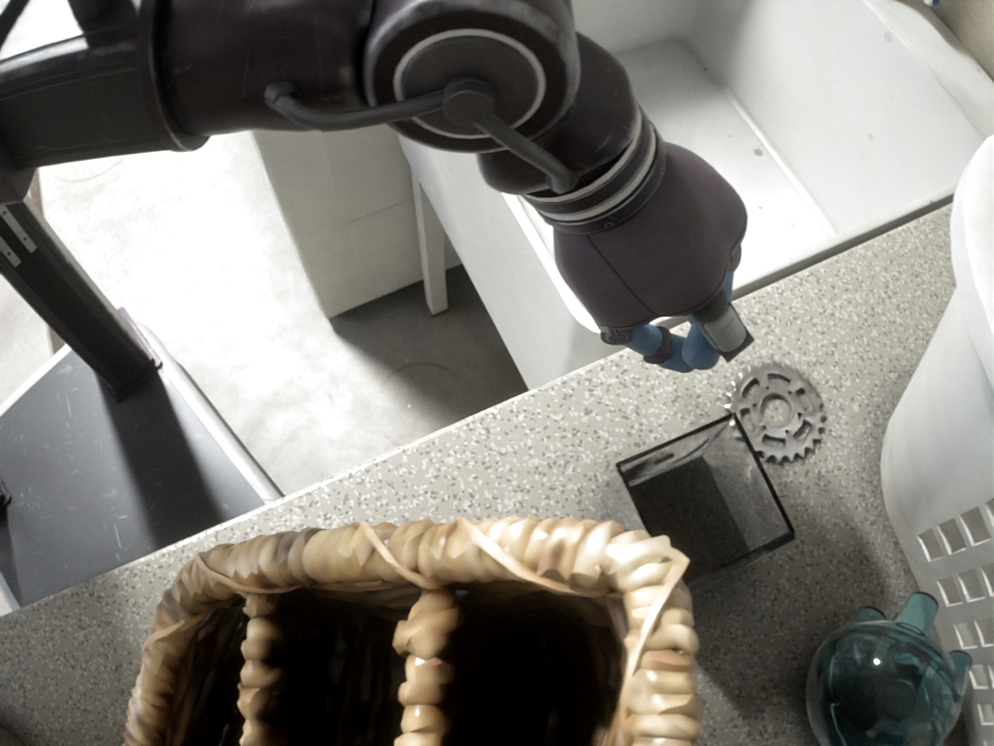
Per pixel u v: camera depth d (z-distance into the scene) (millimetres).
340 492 507
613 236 320
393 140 1126
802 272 566
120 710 451
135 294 1556
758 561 489
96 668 461
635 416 525
